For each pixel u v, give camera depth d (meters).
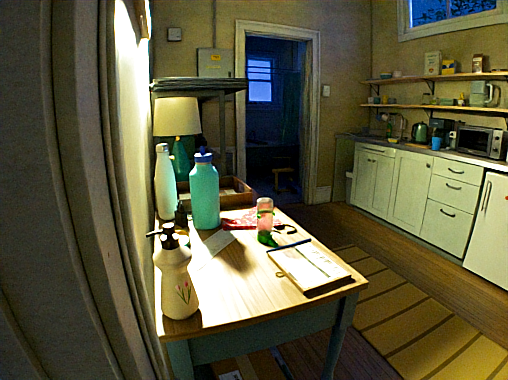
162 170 0.812
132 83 0.645
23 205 0.147
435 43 2.188
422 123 2.355
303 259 0.602
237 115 2.713
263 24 2.529
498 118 1.729
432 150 1.933
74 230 0.178
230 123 2.746
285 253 0.631
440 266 1.817
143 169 0.877
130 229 0.273
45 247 0.159
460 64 1.982
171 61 2.377
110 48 0.218
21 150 0.138
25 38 0.121
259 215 0.694
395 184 2.374
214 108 2.648
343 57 2.972
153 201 1.300
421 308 1.390
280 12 2.578
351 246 2.236
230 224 0.801
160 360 0.332
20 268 0.155
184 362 0.431
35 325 0.168
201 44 2.423
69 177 0.168
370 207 2.748
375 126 3.261
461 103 1.966
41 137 0.141
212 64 2.432
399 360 1.052
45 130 0.141
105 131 0.227
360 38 2.980
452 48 2.021
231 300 0.481
